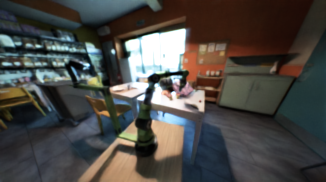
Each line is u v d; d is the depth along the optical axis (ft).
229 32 6.176
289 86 4.830
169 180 1.317
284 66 5.322
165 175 1.378
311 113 3.593
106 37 12.796
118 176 1.376
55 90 4.136
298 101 4.131
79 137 4.264
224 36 6.379
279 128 4.616
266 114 5.682
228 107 6.666
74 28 10.507
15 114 6.453
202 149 3.555
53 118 5.869
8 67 7.081
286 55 4.772
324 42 3.535
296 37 4.868
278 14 4.935
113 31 11.689
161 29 9.402
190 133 4.388
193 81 8.502
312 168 2.854
